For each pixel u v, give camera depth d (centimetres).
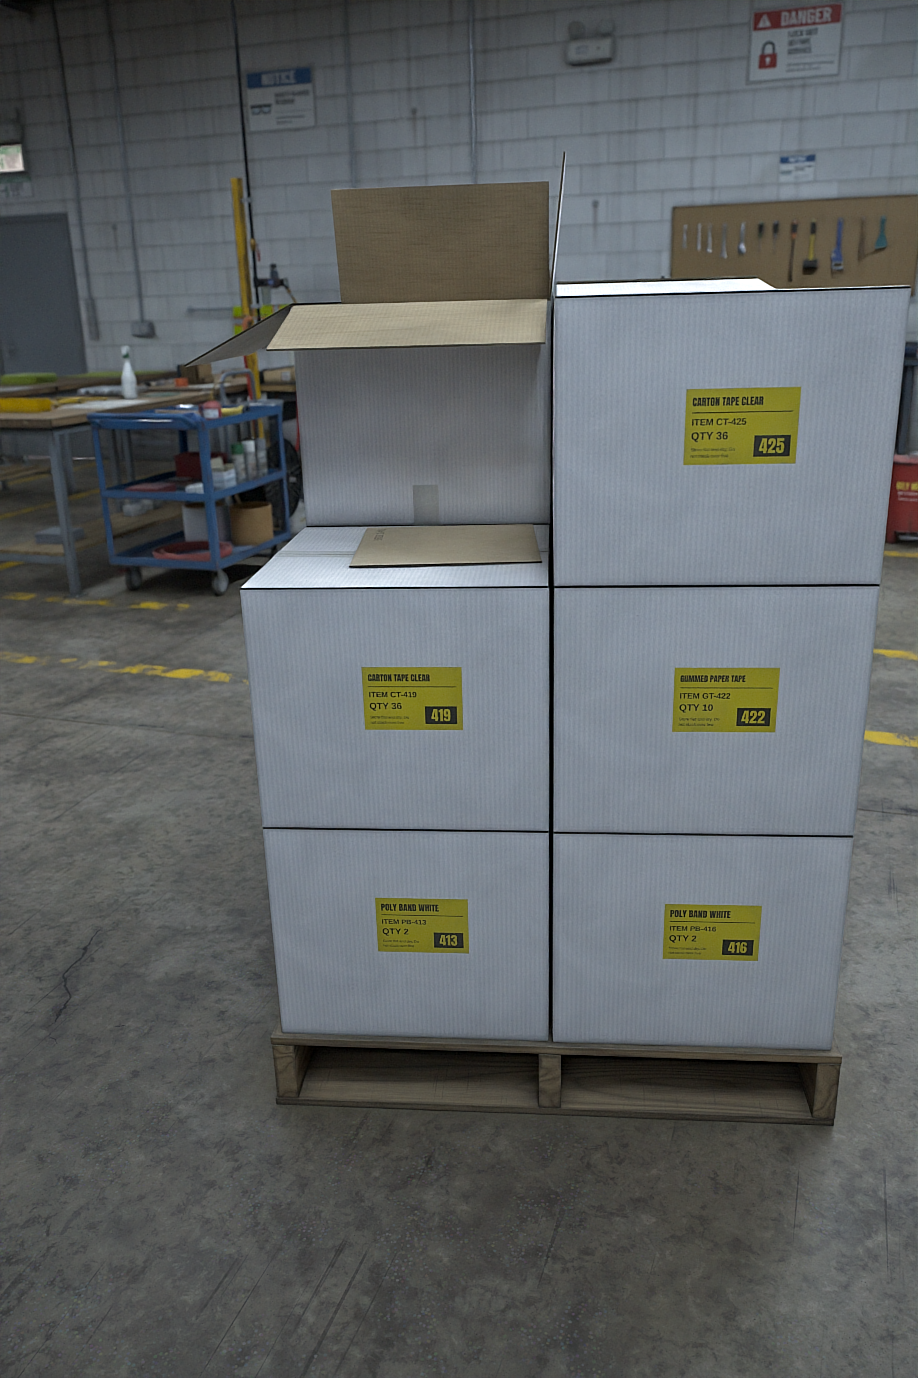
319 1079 198.5
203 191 916.1
